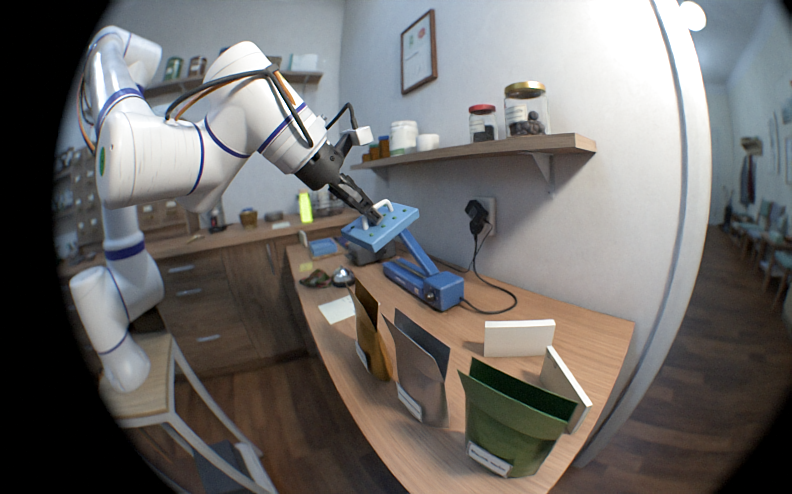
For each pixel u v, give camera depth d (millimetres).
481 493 127
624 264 419
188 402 439
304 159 277
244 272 949
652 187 358
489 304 563
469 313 530
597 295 472
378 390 301
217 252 843
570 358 338
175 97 809
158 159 111
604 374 277
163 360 205
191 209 215
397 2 927
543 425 124
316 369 1101
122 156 61
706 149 248
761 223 1257
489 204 664
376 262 882
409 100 946
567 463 144
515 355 370
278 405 753
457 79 720
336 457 551
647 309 373
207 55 912
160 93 677
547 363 289
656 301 357
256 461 321
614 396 411
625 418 362
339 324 481
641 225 384
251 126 219
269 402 751
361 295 372
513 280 669
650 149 349
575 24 398
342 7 1570
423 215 979
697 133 256
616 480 296
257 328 979
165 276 601
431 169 895
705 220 271
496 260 711
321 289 649
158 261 575
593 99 422
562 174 515
